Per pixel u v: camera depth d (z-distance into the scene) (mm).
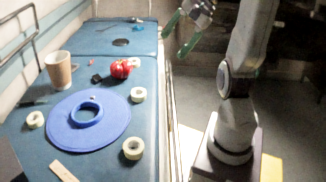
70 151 503
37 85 748
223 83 427
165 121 740
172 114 653
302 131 1716
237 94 424
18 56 835
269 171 670
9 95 802
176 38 2206
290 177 1330
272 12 305
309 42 1636
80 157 498
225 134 422
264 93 2205
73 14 1496
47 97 689
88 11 1915
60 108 634
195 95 2130
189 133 823
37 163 468
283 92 2239
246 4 337
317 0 1920
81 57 942
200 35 545
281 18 1538
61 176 445
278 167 681
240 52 368
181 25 1773
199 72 2429
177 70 2414
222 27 1598
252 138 428
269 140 1638
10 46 768
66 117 602
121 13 2067
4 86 739
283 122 1820
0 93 712
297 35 1608
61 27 1301
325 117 1877
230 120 410
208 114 1899
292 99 2131
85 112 636
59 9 1244
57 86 706
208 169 428
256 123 403
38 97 686
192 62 2365
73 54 978
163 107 802
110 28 1270
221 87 437
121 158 506
